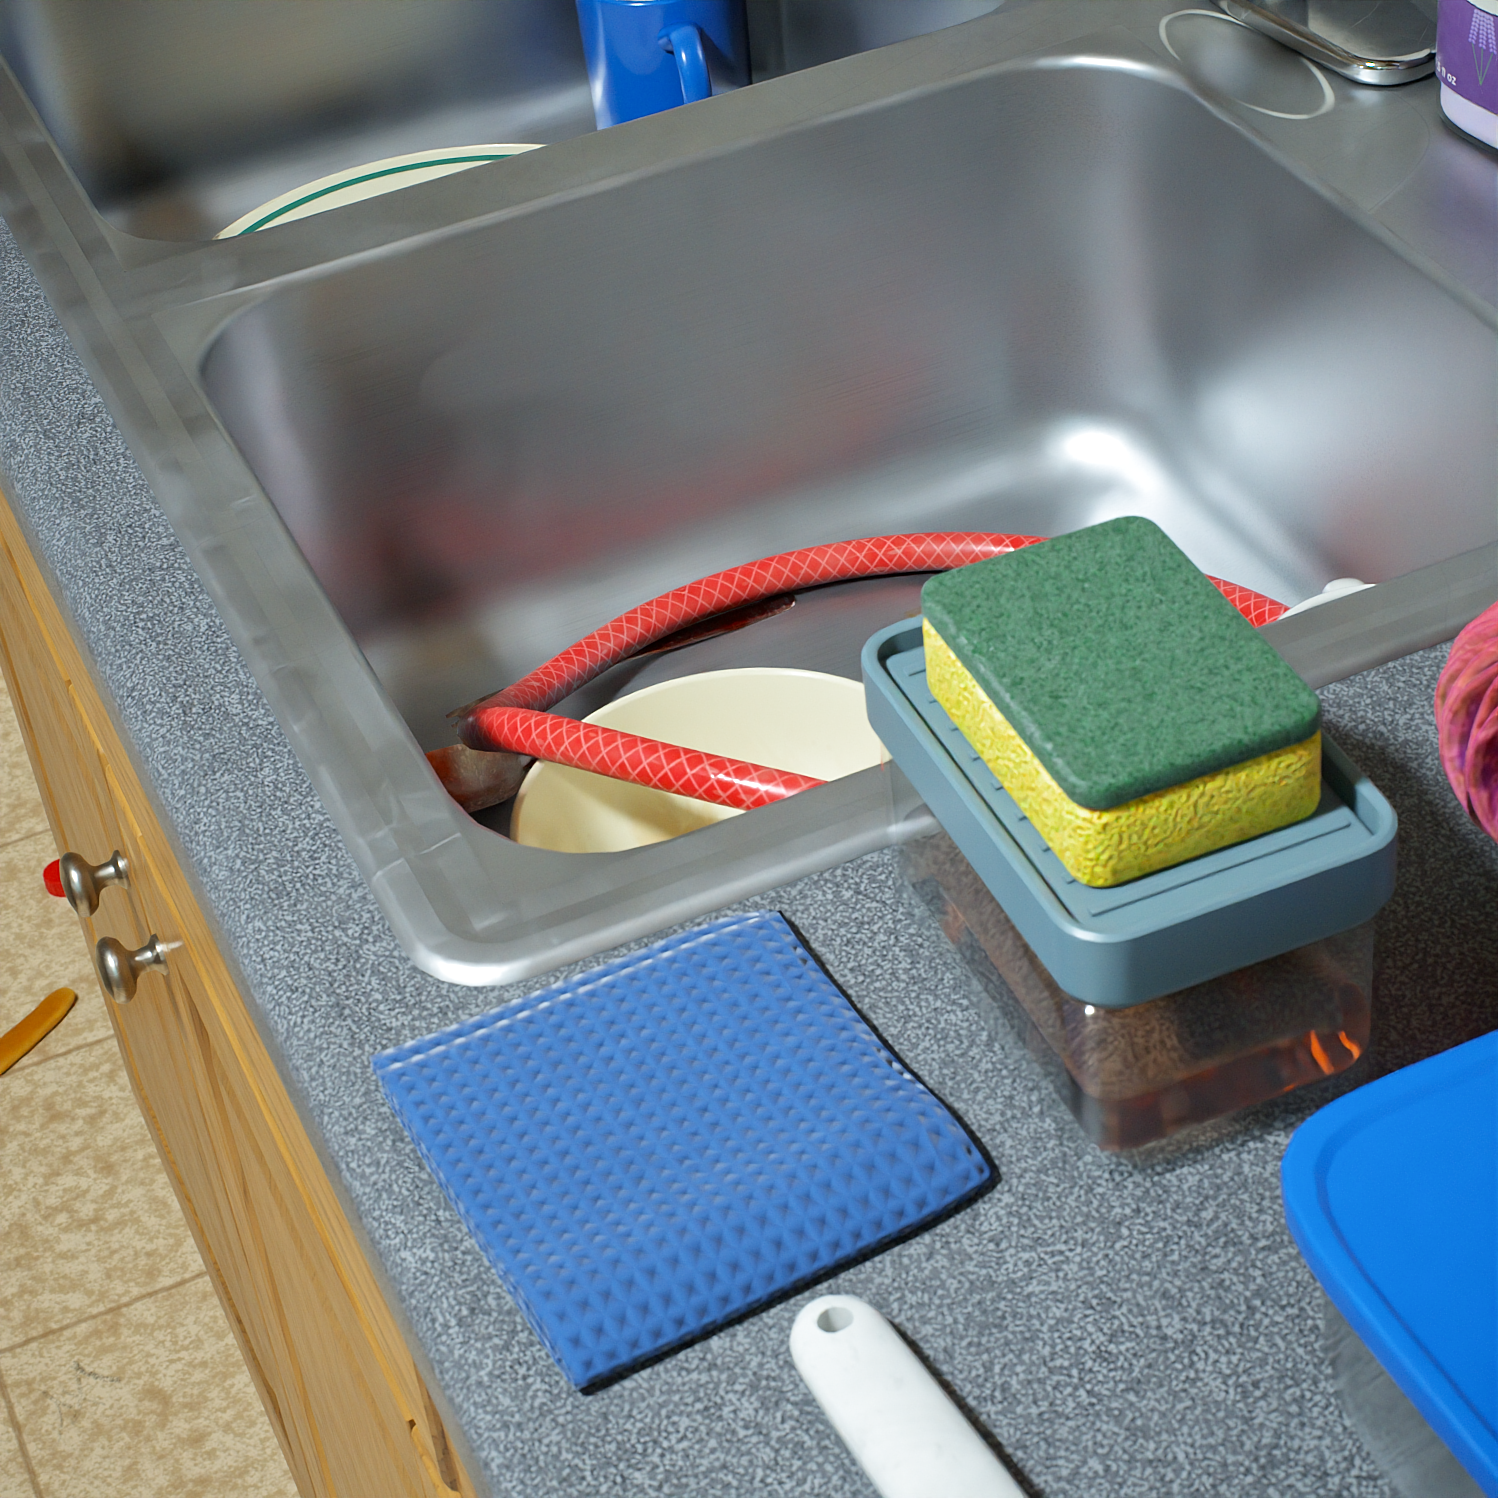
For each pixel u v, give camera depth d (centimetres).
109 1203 207.9
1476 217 110.5
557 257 119.5
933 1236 76.2
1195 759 72.0
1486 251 108.7
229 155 155.7
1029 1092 79.6
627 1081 80.1
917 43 125.3
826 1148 77.1
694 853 87.8
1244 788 73.1
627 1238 75.6
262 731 94.6
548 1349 74.3
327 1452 142.4
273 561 101.2
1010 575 78.1
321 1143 82.4
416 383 119.7
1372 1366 71.8
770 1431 72.0
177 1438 191.8
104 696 100.1
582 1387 73.0
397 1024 83.9
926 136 123.3
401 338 118.5
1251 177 117.7
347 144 157.6
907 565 127.2
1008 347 129.9
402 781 91.6
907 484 130.7
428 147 159.1
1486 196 111.6
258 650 97.2
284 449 117.9
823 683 107.8
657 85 153.0
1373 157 114.5
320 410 118.5
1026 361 130.5
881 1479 69.0
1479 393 107.4
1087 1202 76.5
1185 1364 72.3
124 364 111.5
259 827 90.9
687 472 126.7
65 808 167.0
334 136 157.3
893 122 122.4
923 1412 69.8
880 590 127.3
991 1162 77.9
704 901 86.1
